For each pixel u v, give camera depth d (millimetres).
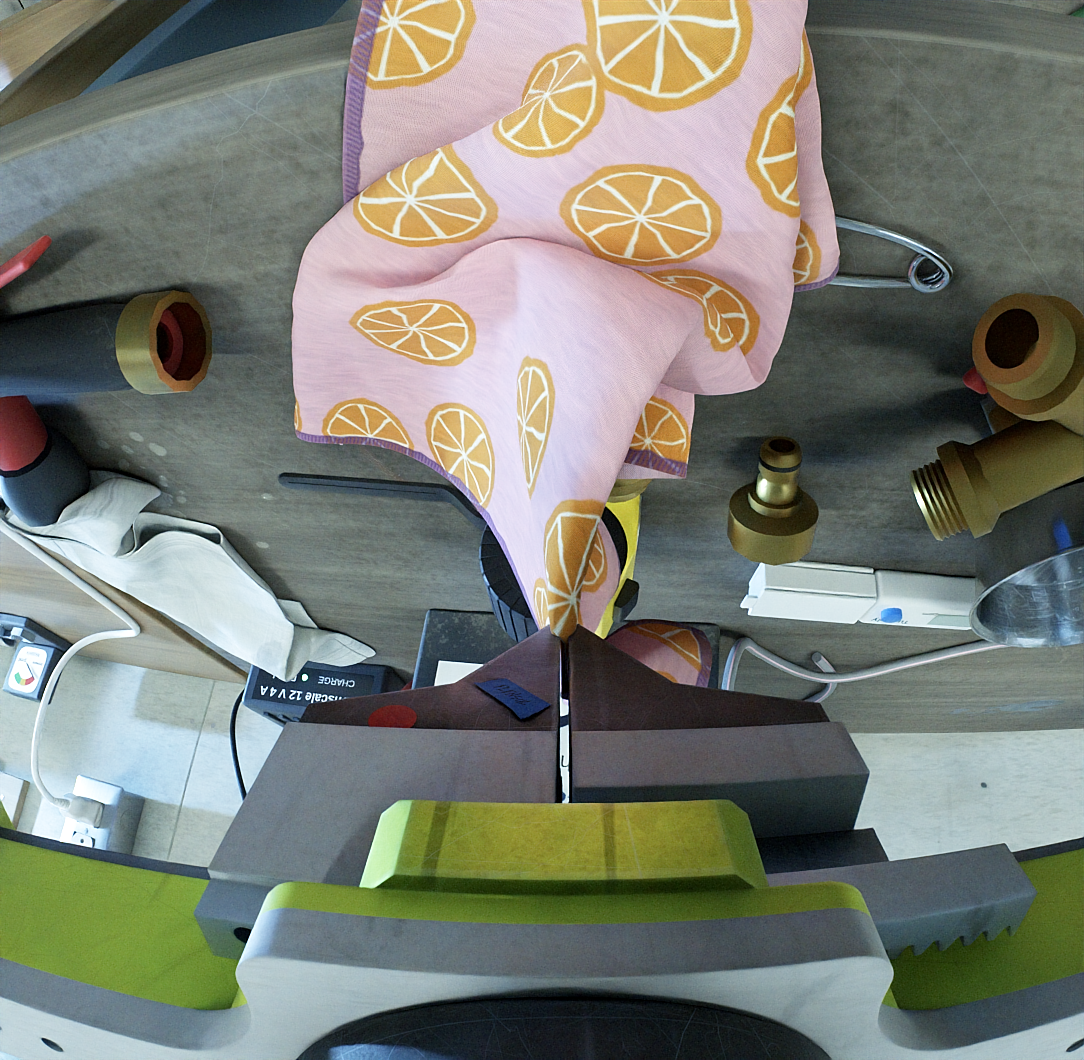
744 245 156
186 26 375
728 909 50
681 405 206
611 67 125
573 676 114
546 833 57
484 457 222
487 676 114
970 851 66
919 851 543
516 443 195
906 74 129
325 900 51
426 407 232
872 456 250
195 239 193
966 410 221
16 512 283
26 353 205
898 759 591
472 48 136
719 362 178
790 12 108
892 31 123
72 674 751
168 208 183
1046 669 428
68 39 453
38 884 68
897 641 403
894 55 126
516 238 170
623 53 124
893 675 457
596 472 140
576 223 162
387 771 81
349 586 419
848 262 178
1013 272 169
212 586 435
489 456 219
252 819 71
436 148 161
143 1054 53
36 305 222
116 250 198
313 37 158
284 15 485
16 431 255
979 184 148
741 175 136
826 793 79
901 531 293
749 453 259
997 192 149
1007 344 160
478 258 173
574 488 141
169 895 71
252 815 72
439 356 211
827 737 86
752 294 174
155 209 183
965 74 125
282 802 74
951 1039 52
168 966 61
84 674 749
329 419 251
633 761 83
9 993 53
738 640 401
